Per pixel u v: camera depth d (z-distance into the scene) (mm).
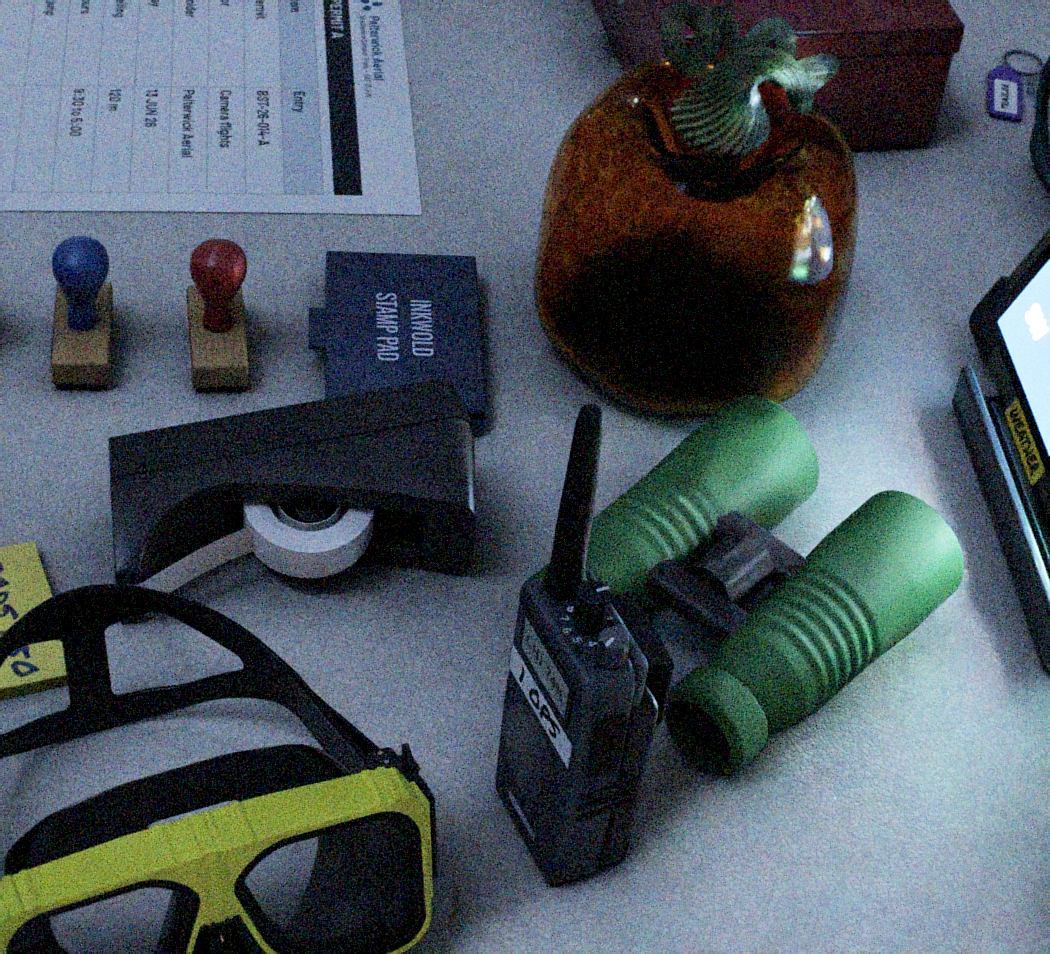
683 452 1002
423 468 969
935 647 1002
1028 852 927
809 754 953
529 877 896
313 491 964
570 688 822
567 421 1081
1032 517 1042
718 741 931
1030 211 1234
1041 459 1058
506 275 1151
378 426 976
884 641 961
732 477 991
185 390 1071
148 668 952
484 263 1156
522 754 883
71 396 1061
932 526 977
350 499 968
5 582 968
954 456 1090
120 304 1109
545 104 1258
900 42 1207
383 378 1065
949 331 1155
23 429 1043
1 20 1269
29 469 1026
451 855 900
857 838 924
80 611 895
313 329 1086
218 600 982
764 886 903
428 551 993
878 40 1203
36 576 972
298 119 1226
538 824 885
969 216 1225
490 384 1094
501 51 1290
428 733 942
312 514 974
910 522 975
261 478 961
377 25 1296
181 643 963
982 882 914
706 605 952
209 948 805
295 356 1095
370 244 1159
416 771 850
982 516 1063
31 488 1017
